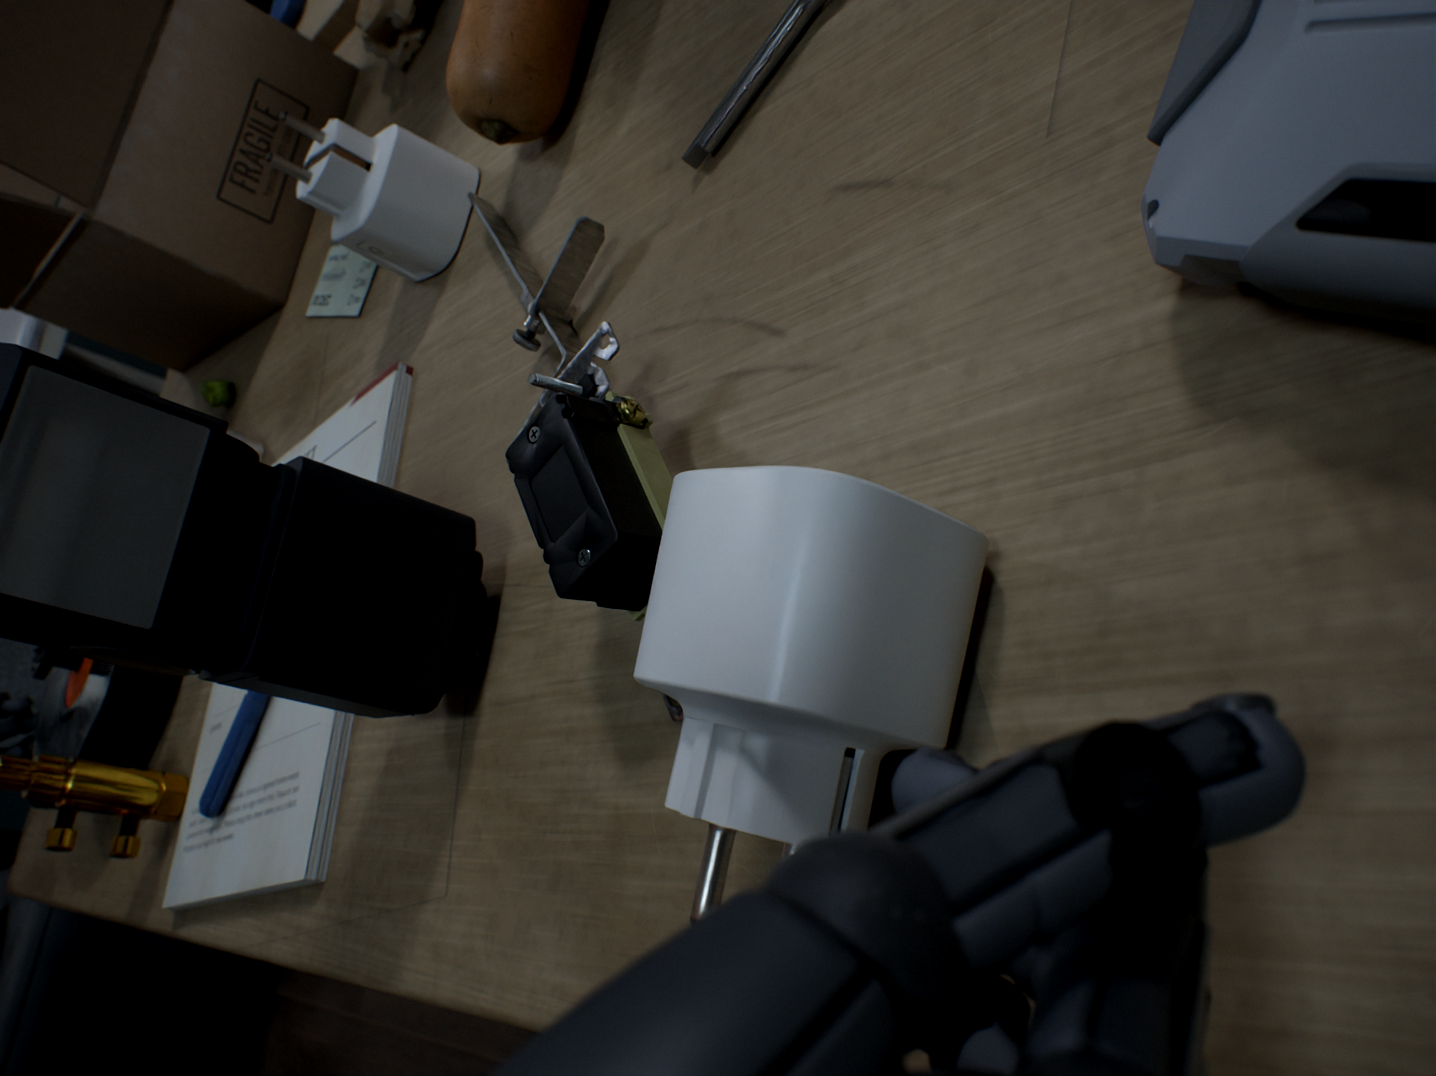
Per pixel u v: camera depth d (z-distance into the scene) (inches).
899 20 11.61
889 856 3.72
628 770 11.07
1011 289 9.25
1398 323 6.78
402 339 19.84
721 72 14.13
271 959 15.96
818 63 12.51
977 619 8.45
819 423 10.55
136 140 24.77
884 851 3.75
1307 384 7.09
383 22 24.07
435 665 13.03
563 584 10.38
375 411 18.85
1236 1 6.90
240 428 26.24
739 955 3.39
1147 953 4.23
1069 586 7.93
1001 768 4.24
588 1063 3.14
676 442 12.26
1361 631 6.39
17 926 77.42
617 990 3.40
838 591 7.21
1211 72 7.07
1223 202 6.83
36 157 23.20
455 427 16.89
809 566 7.21
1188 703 7.01
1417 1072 5.55
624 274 14.38
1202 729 4.48
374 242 18.80
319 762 16.04
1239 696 4.58
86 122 23.98
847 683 7.23
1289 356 7.24
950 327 9.64
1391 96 5.97
